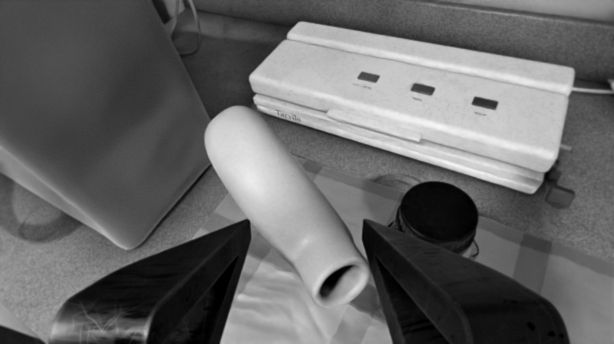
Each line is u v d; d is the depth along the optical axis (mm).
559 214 382
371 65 469
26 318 389
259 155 125
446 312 75
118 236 394
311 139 499
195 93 424
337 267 115
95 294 74
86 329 68
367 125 425
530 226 378
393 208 412
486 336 67
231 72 626
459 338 70
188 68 652
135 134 369
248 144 128
